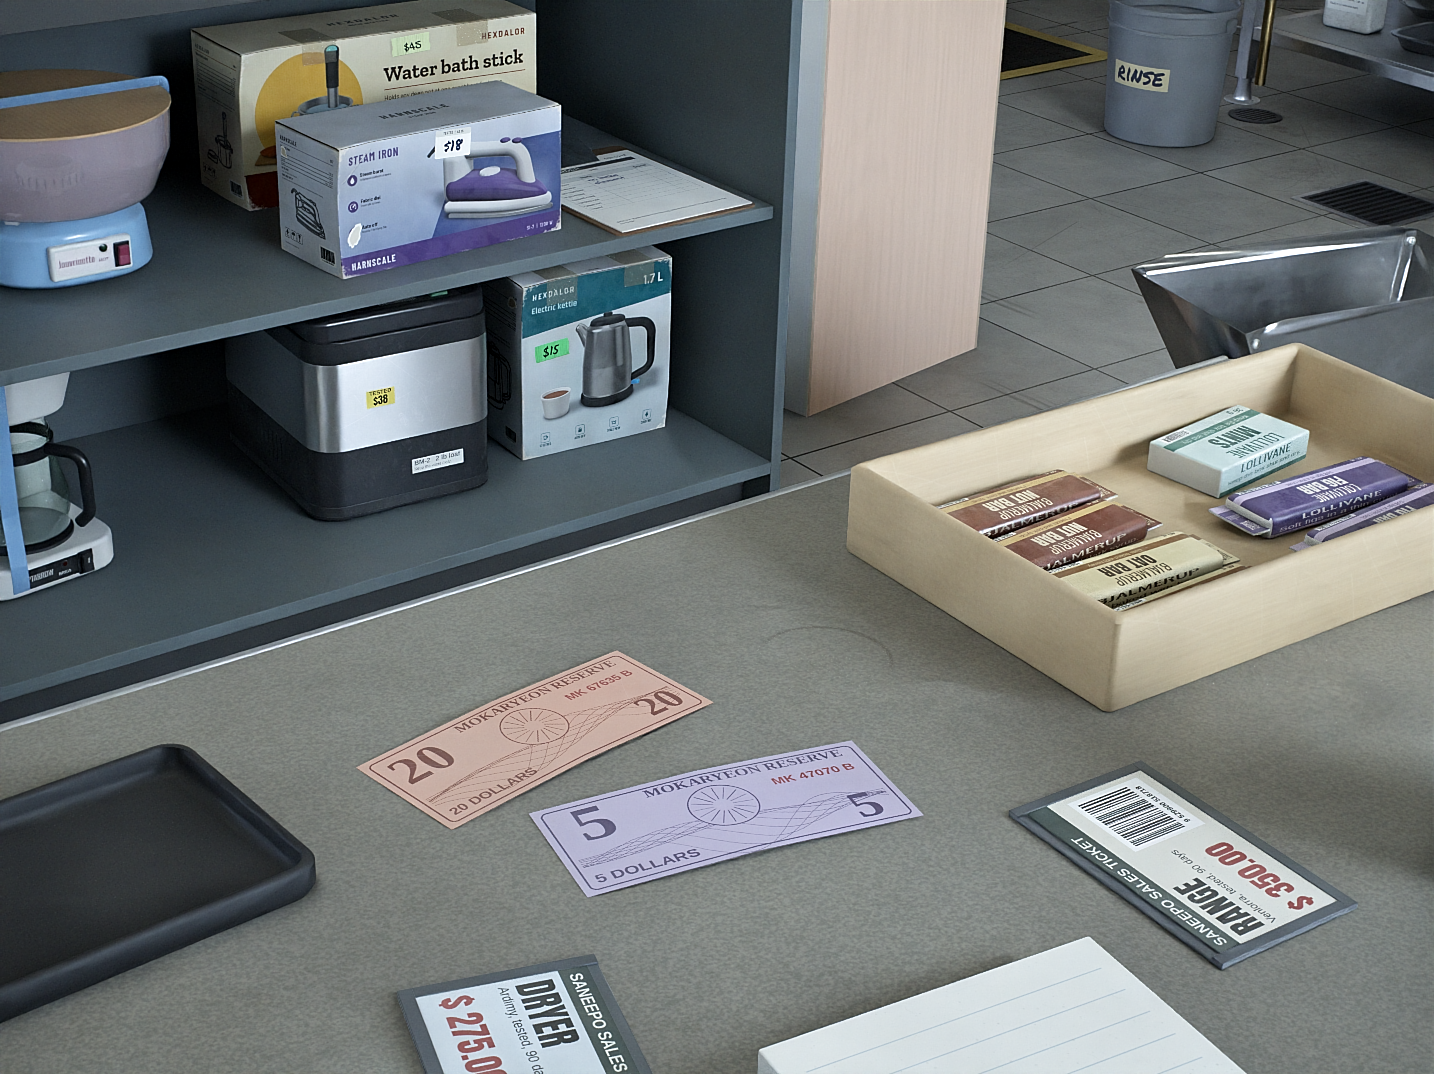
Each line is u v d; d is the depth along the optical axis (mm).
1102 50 5818
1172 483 1289
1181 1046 832
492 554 2992
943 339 3893
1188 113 5045
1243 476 1282
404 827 973
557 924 915
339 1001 868
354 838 964
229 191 3022
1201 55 4984
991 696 1087
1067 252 4434
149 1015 857
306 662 1094
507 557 3087
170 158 3164
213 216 2975
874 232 3653
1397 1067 854
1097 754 1044
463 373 3027
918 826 987
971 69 3701
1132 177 4875
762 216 3085
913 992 884
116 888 920
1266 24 5222
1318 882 954
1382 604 1175
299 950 895
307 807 984
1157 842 977
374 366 2948
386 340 2944
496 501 3098
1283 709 1085
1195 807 1002
